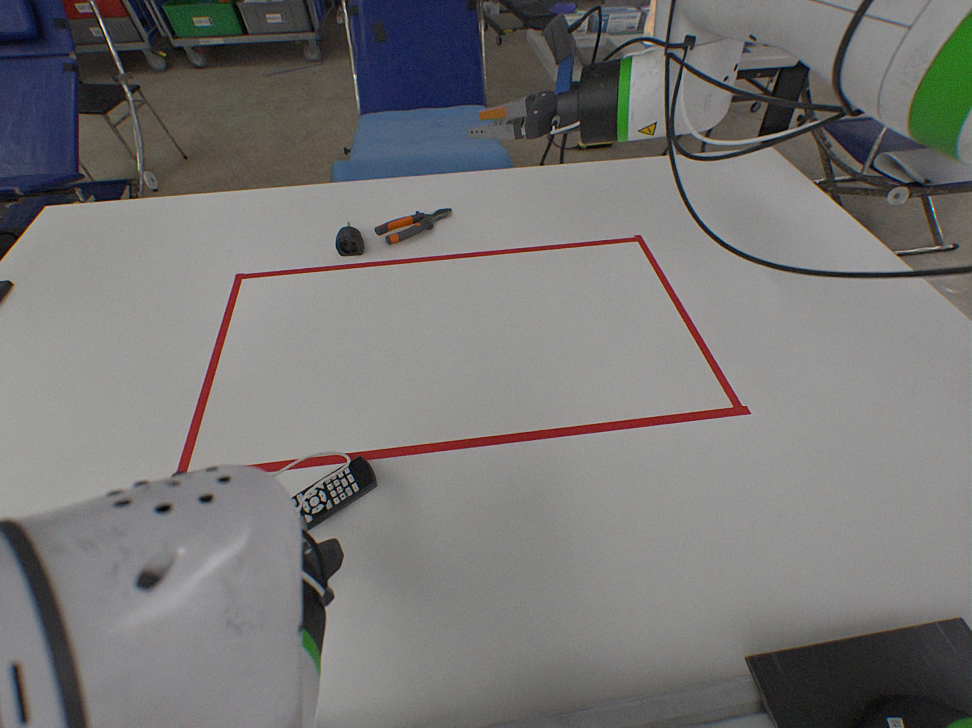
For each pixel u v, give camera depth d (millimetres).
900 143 2138
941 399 639
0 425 622
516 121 585
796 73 2157
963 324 729
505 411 631
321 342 714
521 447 595
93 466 582
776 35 346
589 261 836
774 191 981
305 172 2685
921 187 1748
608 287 791
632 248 859
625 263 831
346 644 457
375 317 748
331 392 653
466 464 581
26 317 753
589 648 453
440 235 889
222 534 160
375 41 1738
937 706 364
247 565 160
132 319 749
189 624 139
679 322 736
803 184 999
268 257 849
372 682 437
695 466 577
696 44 457
